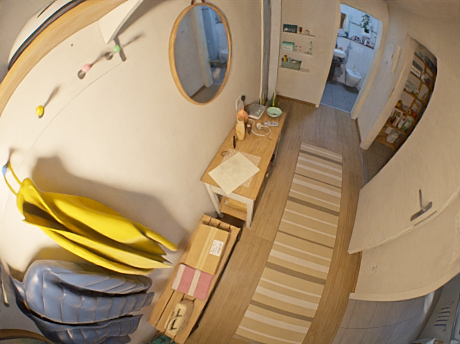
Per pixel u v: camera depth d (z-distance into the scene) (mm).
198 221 1316
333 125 2422
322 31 1610
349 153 2078
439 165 448
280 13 1549
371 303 1010
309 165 2018
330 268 1332
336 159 2034
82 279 279
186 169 916
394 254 819
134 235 438
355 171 1905
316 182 1874
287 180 1933
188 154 887
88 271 336
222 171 1103
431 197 493
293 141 2272
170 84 580
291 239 1549
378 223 1061
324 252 1427
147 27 362
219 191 1171
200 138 951
